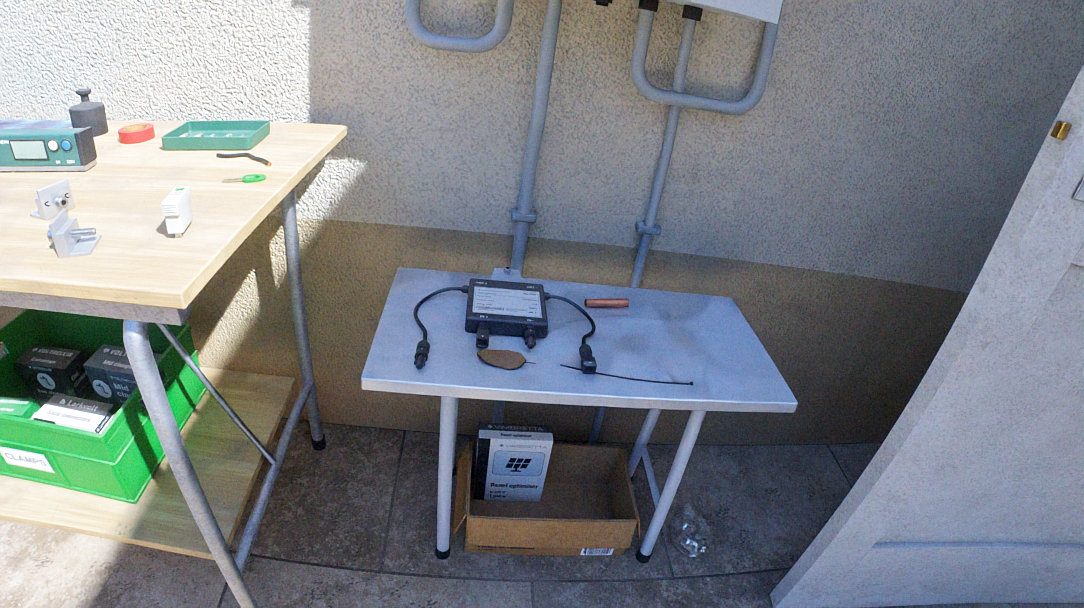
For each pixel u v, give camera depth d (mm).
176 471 549
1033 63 863
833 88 903
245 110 872
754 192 1016
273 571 918
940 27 830
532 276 1093
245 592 718
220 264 465
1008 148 968
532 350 817
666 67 882
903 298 1177
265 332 1130
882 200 1033
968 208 1049
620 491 1135
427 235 1032
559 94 901
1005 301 566
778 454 1388
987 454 730
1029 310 569
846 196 1026
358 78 863
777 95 911
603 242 1060
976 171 998
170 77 821
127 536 686
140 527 706
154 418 503
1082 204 488
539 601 963
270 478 871
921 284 1158
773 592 988
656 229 1023
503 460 1087
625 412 1311
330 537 1011
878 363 1287
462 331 835
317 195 972
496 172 972
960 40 843
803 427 1394
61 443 660
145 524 713
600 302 941
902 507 783
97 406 772
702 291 1134
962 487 775
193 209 528
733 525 1168
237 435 914
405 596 931
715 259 1093
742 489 1268
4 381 798
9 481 707
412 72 865
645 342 876
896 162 986
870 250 1099
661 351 860
